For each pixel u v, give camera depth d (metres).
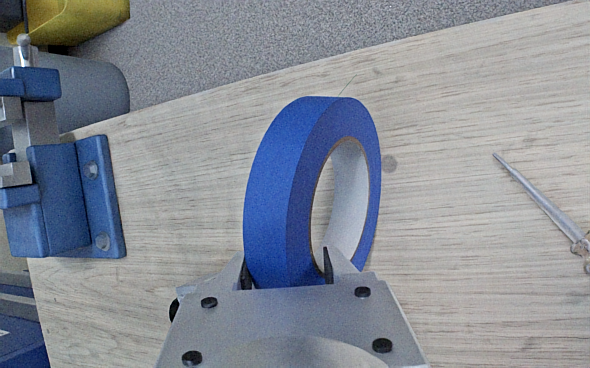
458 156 0.275
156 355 0.451
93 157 0.442
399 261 0.303
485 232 0.271
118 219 0.447
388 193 0.302
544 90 0.244
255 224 0.206
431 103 0.280
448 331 0.290
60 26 1.576
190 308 0.157
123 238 0.451
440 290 0.290
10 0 1.542
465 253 0.279
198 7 1.510
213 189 0.381
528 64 0.247
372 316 0.144
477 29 0.259
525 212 0.257
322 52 1.292
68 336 0.543
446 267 0.287
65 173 0.441
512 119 0.256
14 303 0.814
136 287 0.453
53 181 0.429
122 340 0.480
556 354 0.255
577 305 0.247
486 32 0.257
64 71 1.496
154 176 0.418
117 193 0.450
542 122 0.247
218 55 1.488
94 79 1.601
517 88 0.252
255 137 0.353
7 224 0.440
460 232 0.280
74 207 0.446
